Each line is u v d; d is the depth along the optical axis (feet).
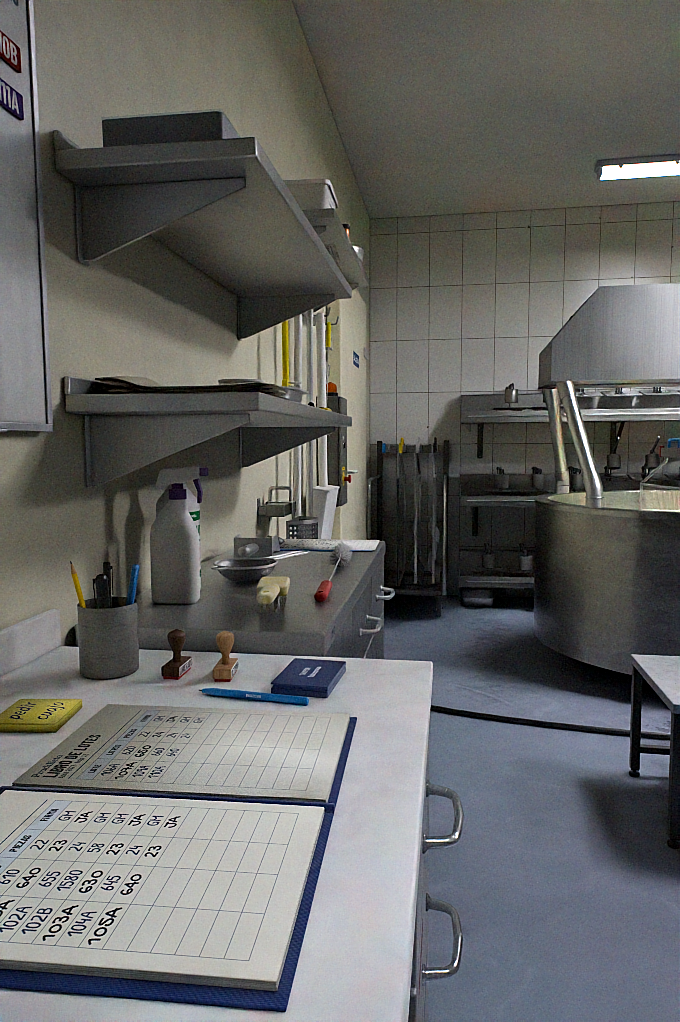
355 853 1.845
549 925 5.913
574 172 15.022
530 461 17.908
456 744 9.423
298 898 1.617
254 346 7.578
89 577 4.150
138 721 2.637
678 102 12.003
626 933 5.821
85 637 3.208
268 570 5.051
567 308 17.453
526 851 6.969
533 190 16.062
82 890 1.652
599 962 5.500
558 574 11.996
